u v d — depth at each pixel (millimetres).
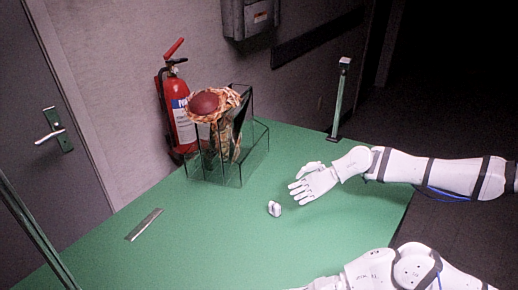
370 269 732
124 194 1502
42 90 1064
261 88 2036
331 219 1139
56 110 1123
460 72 4507
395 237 1702
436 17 4874
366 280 738
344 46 2751
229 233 1090
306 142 1497
